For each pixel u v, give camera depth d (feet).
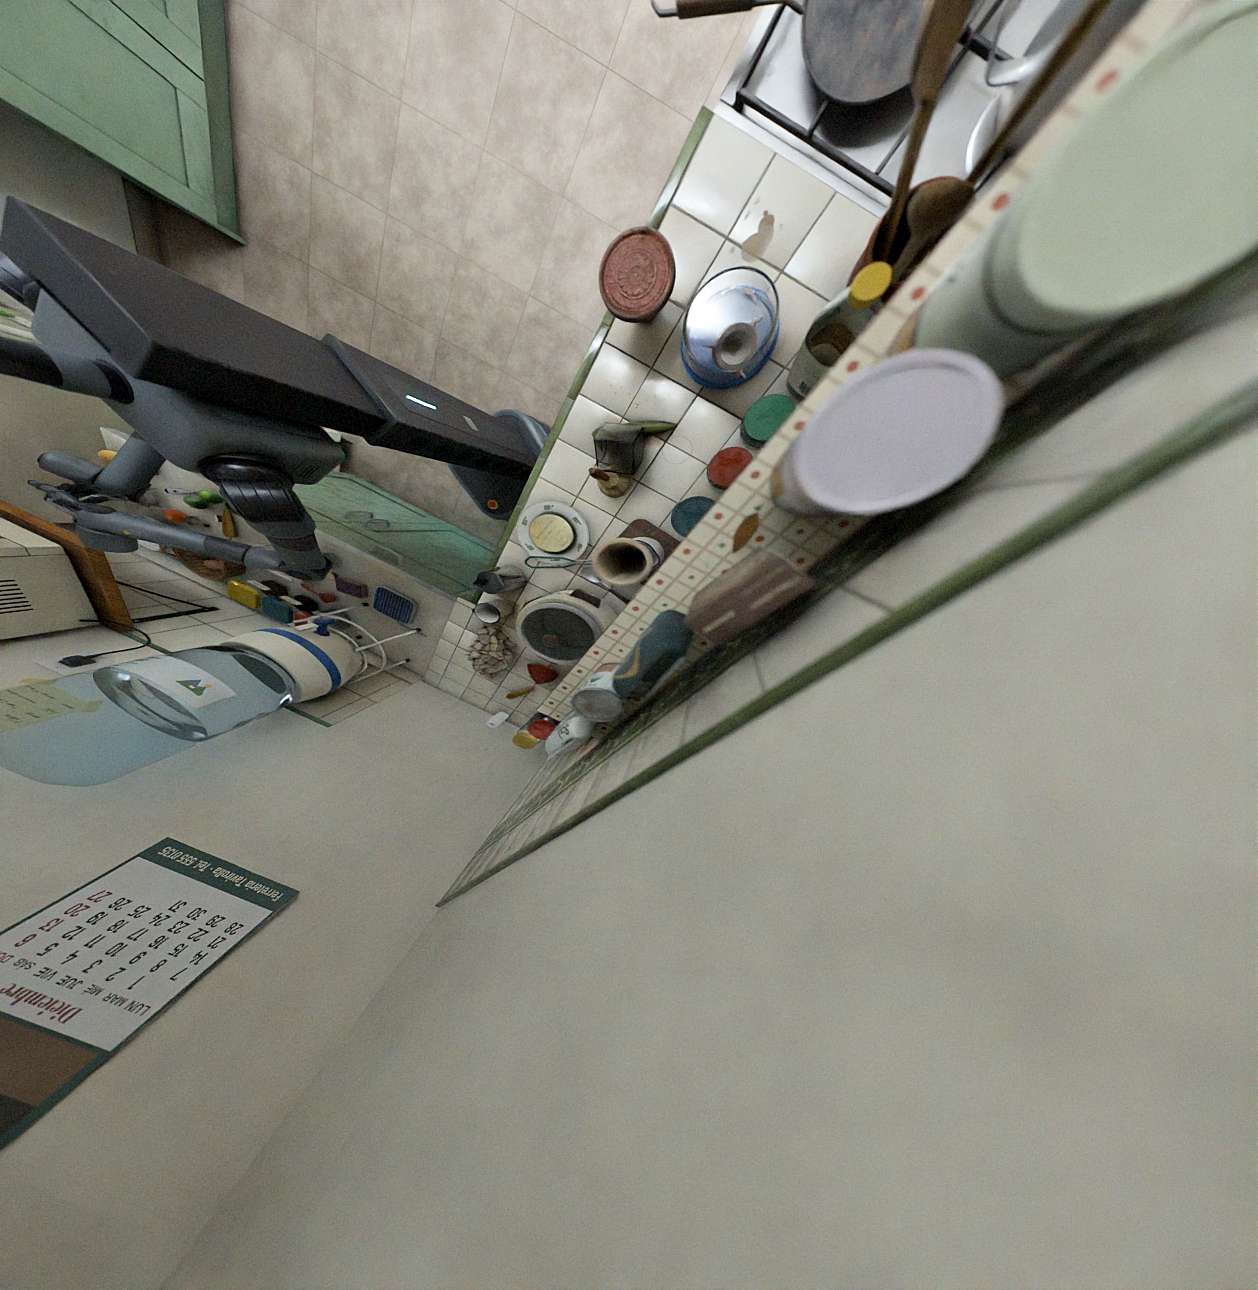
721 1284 0.252
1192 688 0.284
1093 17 0.754
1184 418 0.448
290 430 2.093
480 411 3.501
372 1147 0.788
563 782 2.088
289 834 2.499
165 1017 1.706
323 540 3.421
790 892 0.433
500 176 3.552
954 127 1.457
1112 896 0.240
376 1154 0.753
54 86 2.965
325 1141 1.031
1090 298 0.520
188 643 3.333
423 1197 0.549
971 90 1.403
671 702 1.450
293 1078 1.724
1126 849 0.250
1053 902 0.259
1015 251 0.513
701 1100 0.346
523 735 3.643
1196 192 0.456
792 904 0.419
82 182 3.937
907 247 1.208
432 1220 0.502
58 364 1.508
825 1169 0.253
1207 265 0.482
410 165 3.649
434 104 3.379
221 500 3.364
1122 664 0.333
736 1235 0.263
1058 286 0.522
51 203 3.890
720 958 0.443
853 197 1.600
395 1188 0.619
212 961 1.887
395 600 3.603
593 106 3.178
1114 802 0.272
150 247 4.531
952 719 0.430
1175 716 0.280
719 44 2.864
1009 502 0.613
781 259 1.694
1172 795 0.252
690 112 3.081
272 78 3.517
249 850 2.335
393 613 3.720
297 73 3.461
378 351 4.710
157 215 4.390
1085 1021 0.214
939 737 0.426
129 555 3.874
